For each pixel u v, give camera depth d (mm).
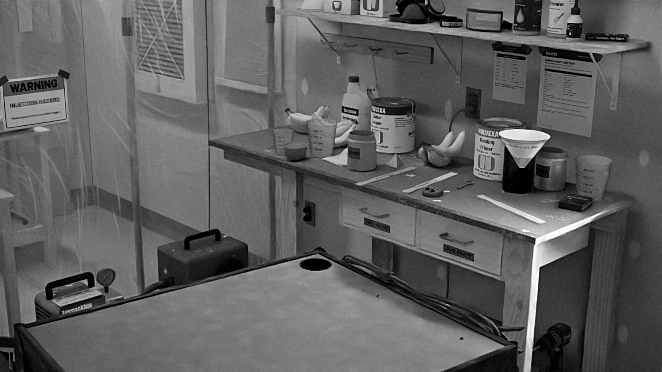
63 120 3220
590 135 2944
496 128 2939
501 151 2955
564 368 3200
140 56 4742
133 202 3543
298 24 3902
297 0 3878
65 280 3032
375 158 3118
